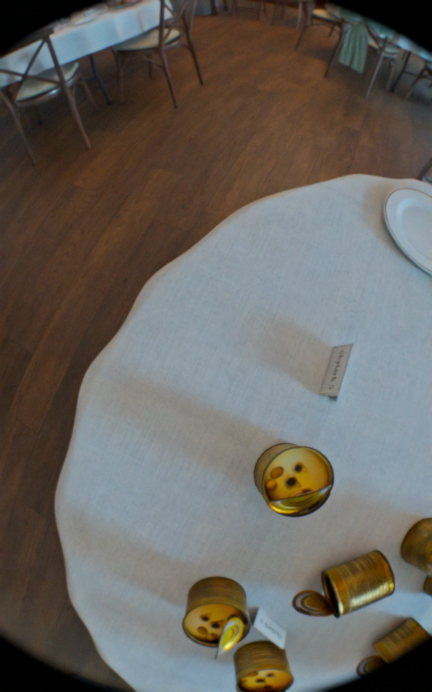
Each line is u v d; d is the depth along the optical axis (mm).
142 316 466
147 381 442
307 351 451
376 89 1770
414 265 486
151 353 452
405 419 423
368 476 404
